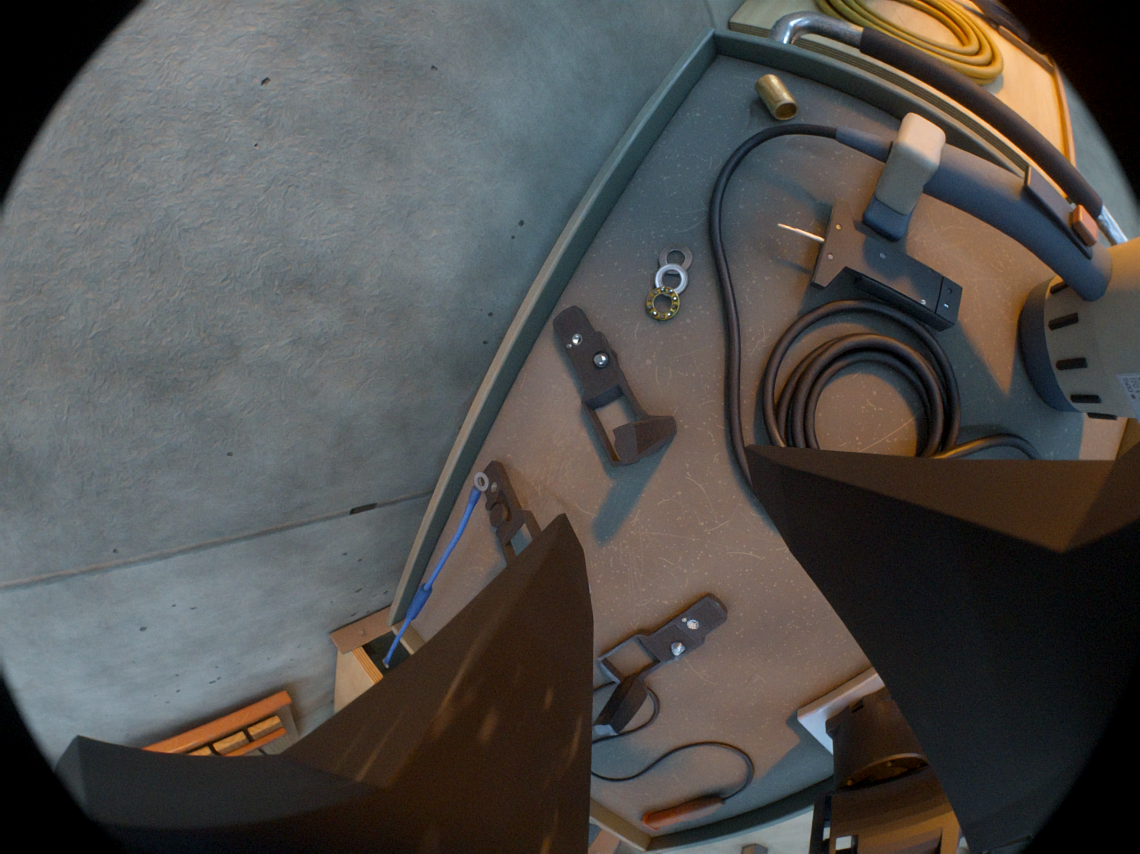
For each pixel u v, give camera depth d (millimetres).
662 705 222
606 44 152
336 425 224
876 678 135
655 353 208
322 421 211
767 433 171
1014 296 87
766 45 117
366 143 120
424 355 253
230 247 102
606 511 233
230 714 234
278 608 264
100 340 61
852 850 51
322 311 167
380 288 188
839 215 129
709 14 160
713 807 187
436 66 110
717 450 195
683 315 197
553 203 244
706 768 205
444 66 112
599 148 231
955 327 116
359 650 371
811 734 164
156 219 62
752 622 189
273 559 233
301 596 287
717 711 201
